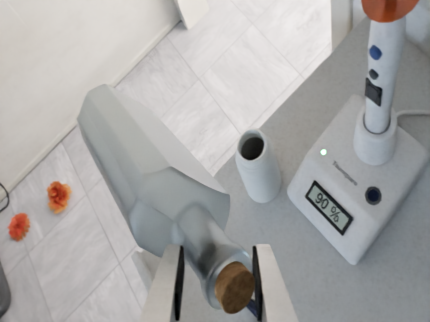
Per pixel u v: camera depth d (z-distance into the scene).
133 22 1.756
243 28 1.783
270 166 0.477
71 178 1.762
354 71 0.565
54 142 1.832
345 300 0.468
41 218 1.733
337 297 0.471
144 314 0.169
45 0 1.473
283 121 0.569
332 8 0.700
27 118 1.690
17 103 1.625
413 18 0.526
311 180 0.497
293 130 0.560
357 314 0.460
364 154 0.469
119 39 1.759
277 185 0.520
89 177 1.737
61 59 1.640
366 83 0.396
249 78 1.684
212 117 1.668
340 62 0.576
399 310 0.449
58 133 1.829
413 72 0.541
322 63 0.584
